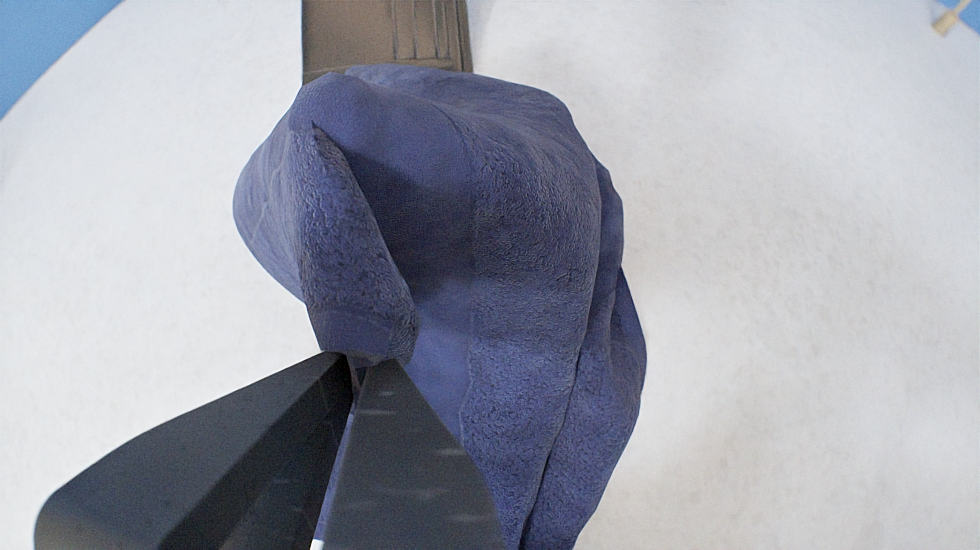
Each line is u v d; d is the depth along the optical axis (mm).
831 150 210
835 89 229
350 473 51
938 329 171
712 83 225
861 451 153
